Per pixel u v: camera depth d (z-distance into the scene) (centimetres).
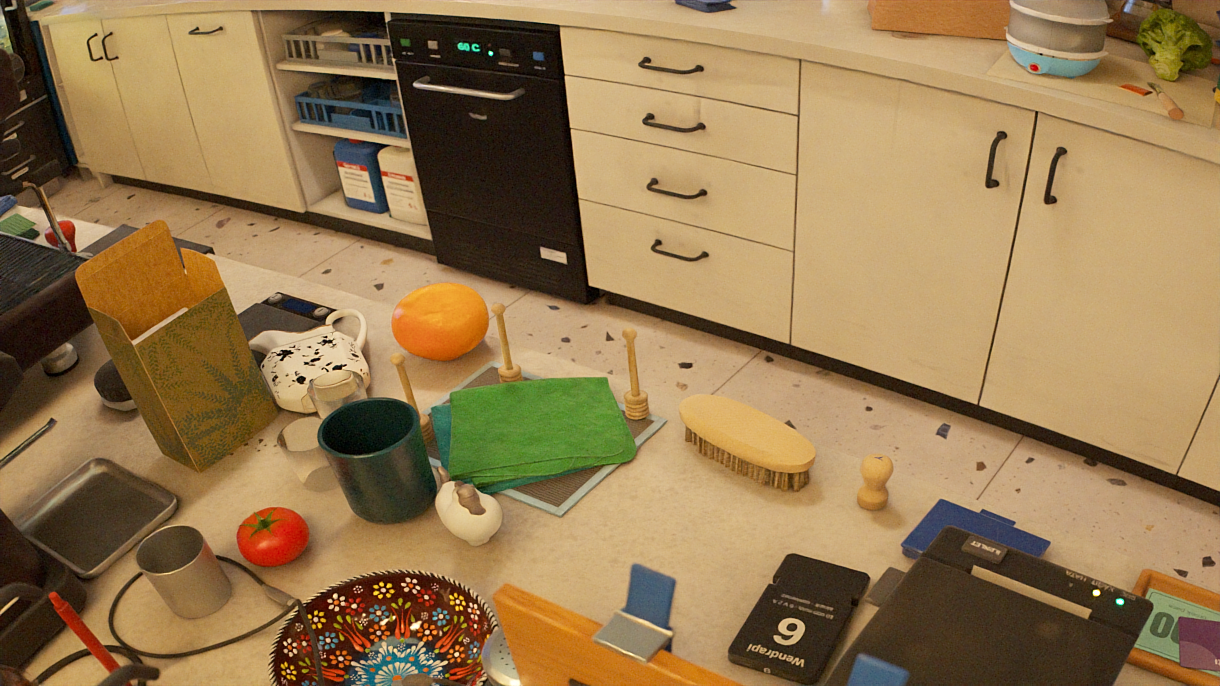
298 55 237.4
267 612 84.4
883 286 204.1
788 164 191.4
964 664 64.2
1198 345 176.7
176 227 298.1
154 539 81.7
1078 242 173.6
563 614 50.6
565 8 181.7
